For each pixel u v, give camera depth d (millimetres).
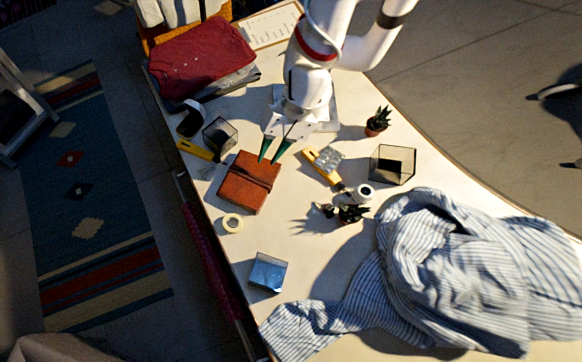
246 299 891
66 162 2133
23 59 2655
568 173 1503
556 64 1683
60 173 2109
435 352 764
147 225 1822
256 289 894
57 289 1800
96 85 2343
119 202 1921
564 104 1609
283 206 966
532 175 1514
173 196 1857
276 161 1026
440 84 1747
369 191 887
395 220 813
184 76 1150
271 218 960
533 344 758
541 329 710
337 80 1087
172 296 1642
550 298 741
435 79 1764
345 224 897
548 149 1546
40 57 2615
